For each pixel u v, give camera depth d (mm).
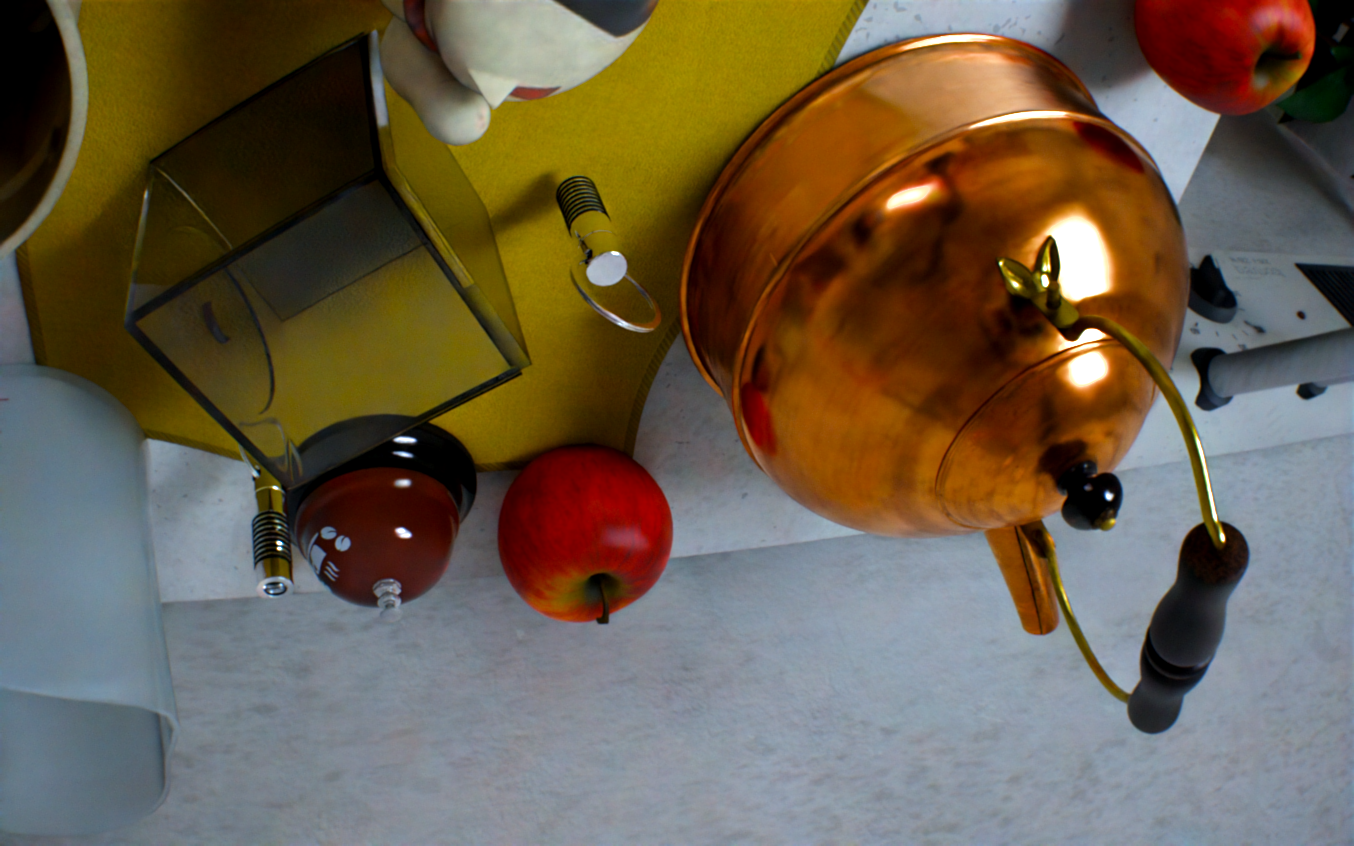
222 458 377
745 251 344
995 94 320
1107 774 482
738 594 527
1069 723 503
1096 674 372
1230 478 686
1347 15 1115
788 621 521
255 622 452
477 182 332
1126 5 357
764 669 496
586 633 491
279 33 275
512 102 316
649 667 484
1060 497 338
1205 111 407
